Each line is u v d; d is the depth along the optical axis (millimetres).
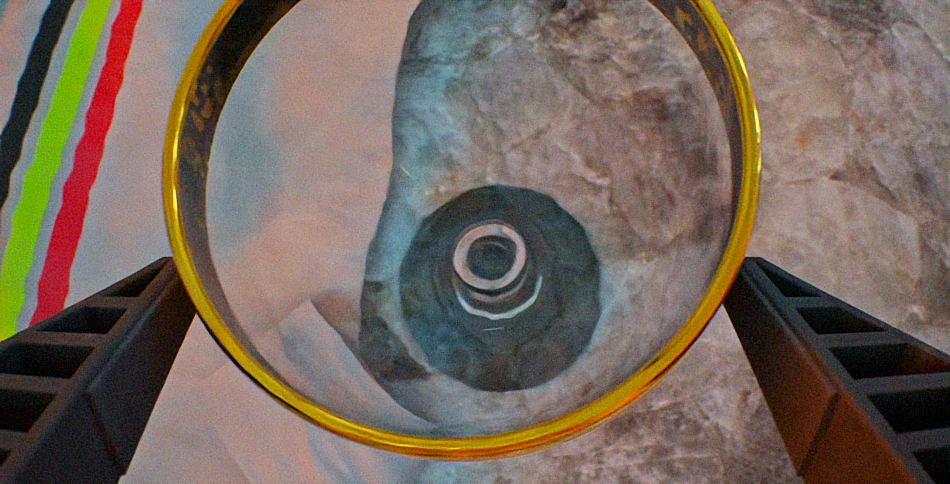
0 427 70
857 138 240
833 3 252
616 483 227
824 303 84
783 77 248
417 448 75
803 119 244
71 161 256
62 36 263
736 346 231
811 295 87
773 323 82
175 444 244
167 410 246
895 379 67
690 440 227
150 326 83
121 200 255
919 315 224
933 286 225
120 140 259
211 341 247
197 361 247
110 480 72
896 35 246
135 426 78
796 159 241
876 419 61
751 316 89
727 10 256
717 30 81
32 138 253
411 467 220
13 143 251
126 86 263
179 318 93
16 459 56
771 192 240
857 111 242
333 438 217
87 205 254
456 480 233
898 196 234
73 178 255
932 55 243
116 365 74
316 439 217
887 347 74
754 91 248
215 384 221
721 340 232
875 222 233
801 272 233
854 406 64
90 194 255
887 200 234
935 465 58
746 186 77
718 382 229
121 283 90
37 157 252
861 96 243
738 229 76
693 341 75
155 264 96
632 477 226
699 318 75
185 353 249
